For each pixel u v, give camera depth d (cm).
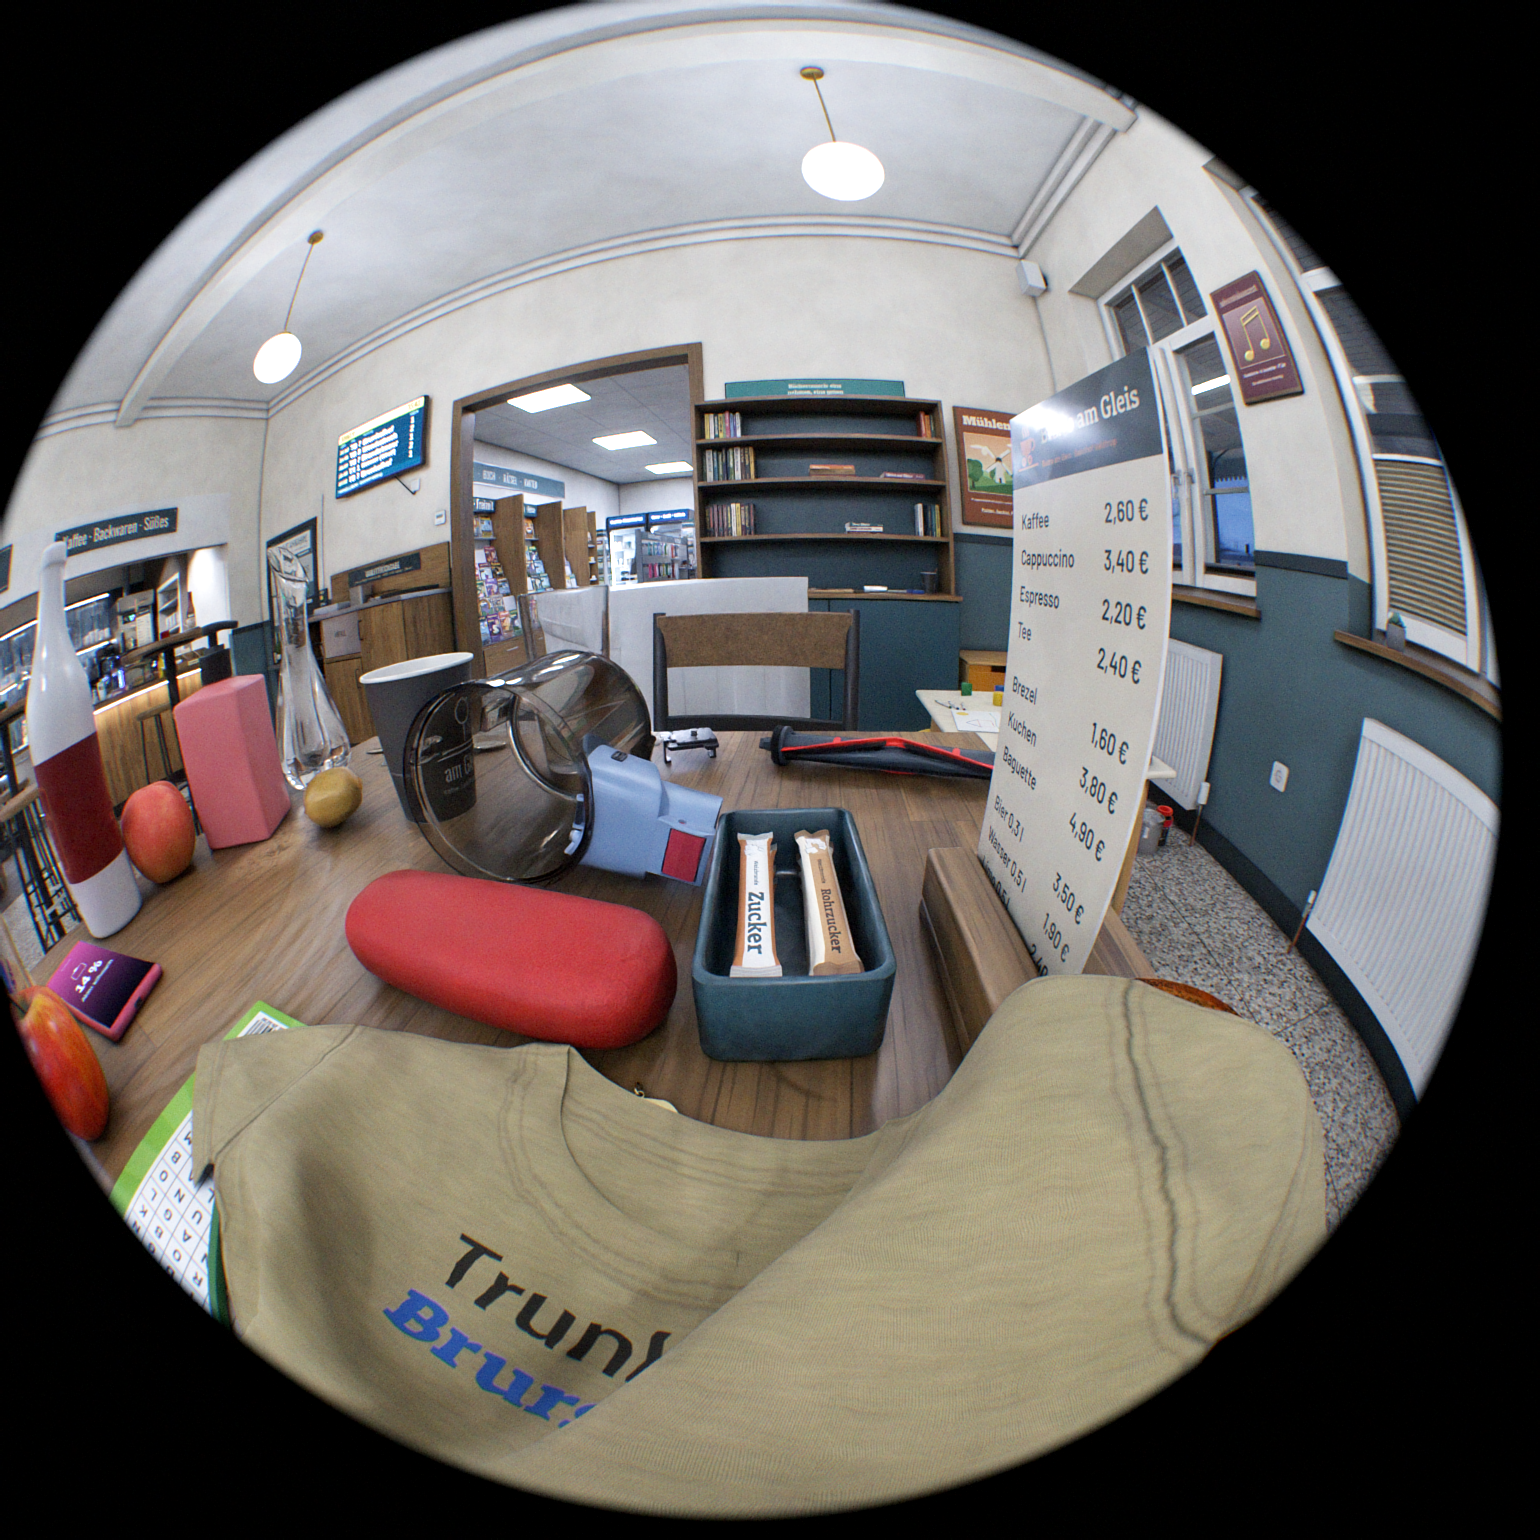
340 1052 13.6
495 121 77.4
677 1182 11.9
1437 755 30.0
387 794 41.4
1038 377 233.9
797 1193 11.4
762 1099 15.1
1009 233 184.3
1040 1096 6.8
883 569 290.1
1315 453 59.1
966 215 177.7
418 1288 6.2
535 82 50.0
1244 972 88.0
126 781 213.5
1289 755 101.1
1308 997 66.5
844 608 261.5
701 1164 12.5
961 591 288.1
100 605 255.1
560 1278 8.0
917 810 35.1
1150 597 10.2
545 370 273.5
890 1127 13.1
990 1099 7.3
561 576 644.0
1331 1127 27.2
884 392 255.5
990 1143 6.4
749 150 138.8
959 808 34.9
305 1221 5.3
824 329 247.0
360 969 20.0
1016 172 114.6
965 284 218.5
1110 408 10.1
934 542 269.6
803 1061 16.6
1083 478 12.6
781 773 42.8
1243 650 124.5
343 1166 8.8
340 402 288.3
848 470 257.6
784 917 24.2
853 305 238.1
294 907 24.0
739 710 147.2
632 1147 12.9
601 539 789.8
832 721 94.9
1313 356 38.2
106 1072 6.1
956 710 154.0
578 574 721.4
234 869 27.1
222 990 15.8
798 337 251.2
